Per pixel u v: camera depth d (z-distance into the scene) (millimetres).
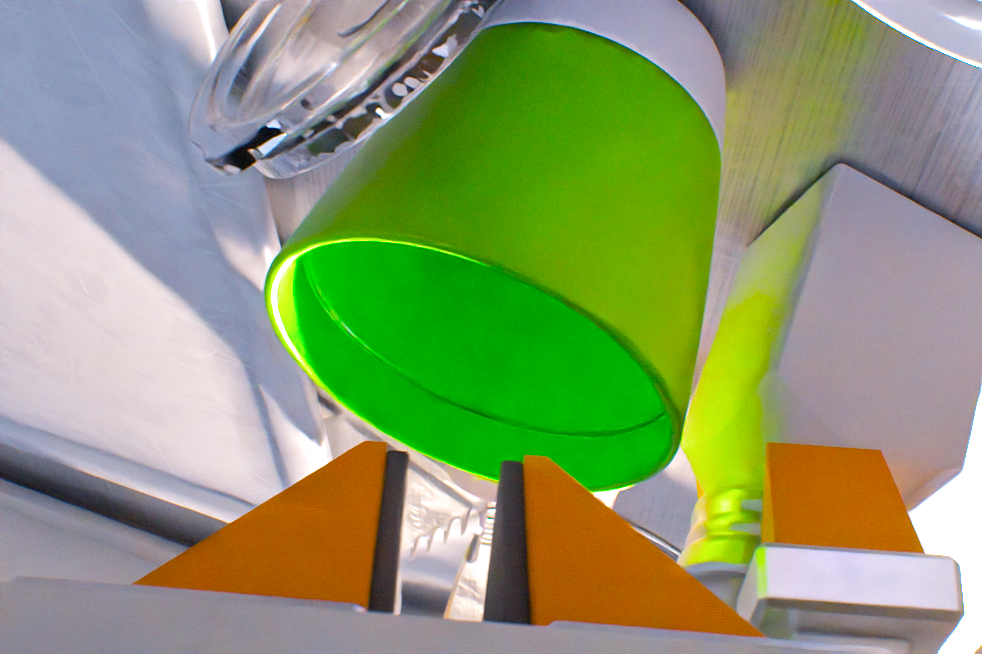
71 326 511
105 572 681
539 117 255
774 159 322
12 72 388
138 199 420
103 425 580
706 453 302
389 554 111
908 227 311
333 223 248
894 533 257
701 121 278
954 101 289
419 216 240
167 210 419
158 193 413
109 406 561
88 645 69
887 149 307
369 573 105
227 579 102
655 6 284
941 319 303
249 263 419
